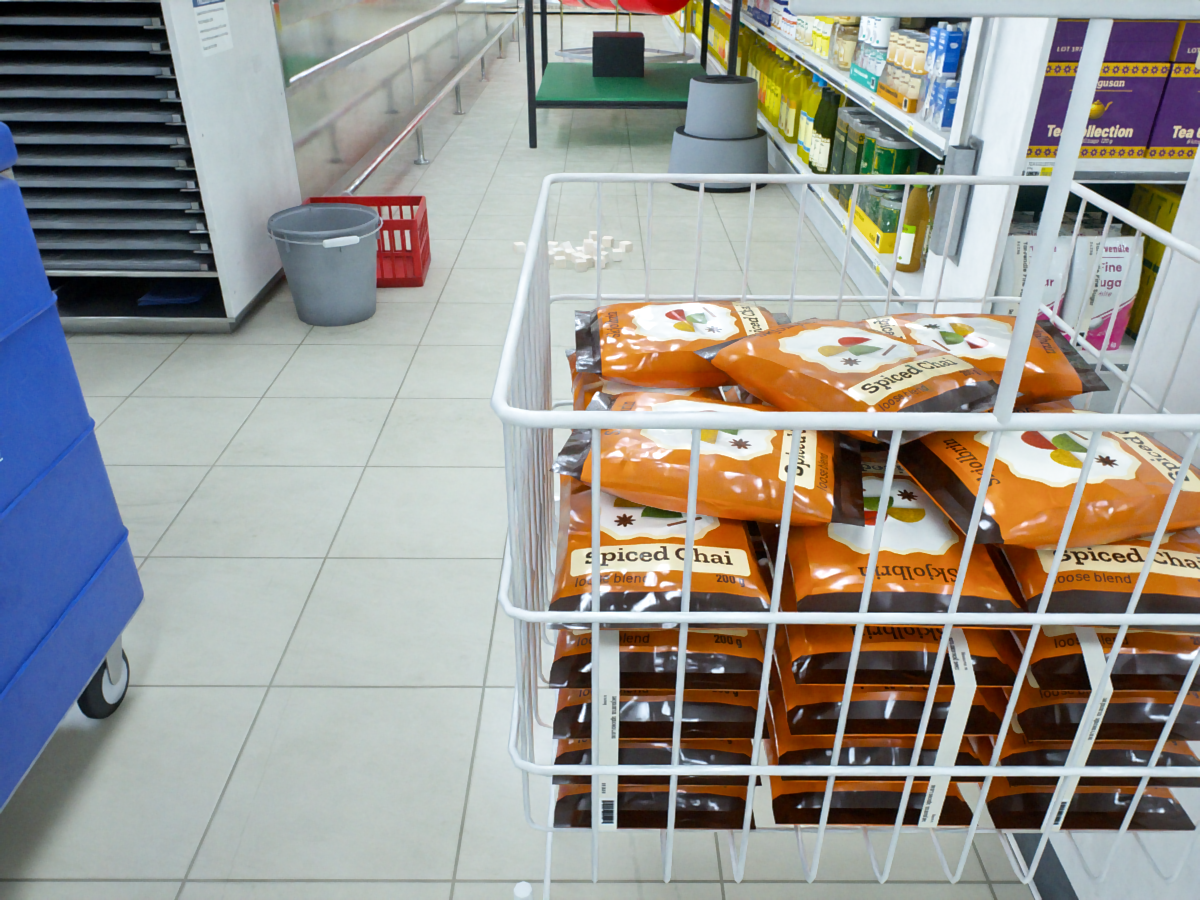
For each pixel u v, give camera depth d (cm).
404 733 120.8
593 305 257.2
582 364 71.3
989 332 73.1
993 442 41.3
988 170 180.7
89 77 223.7
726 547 54.8
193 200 220.3
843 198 282.5
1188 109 169.4
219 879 102.2
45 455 100.8
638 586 52.1
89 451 109.5
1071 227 189.8
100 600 112.0
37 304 99.2
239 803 111.0
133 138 210.7
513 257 293.7
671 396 64.3
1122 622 46.0
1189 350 74.3
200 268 225.8
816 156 319.9
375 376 215.8
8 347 94.4
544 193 73.8
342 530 161.0
